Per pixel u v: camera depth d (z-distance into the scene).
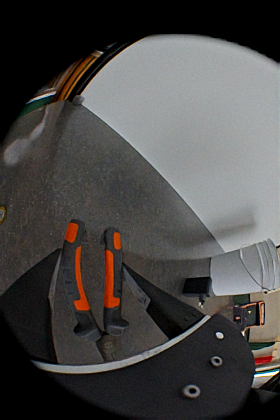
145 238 0.253
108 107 0.150
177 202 0.447
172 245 0.337
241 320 1.209
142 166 0.310
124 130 0.233
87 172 0.155
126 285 0.177
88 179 0.156
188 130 0.245
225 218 0.618
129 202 0.238
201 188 0.446
